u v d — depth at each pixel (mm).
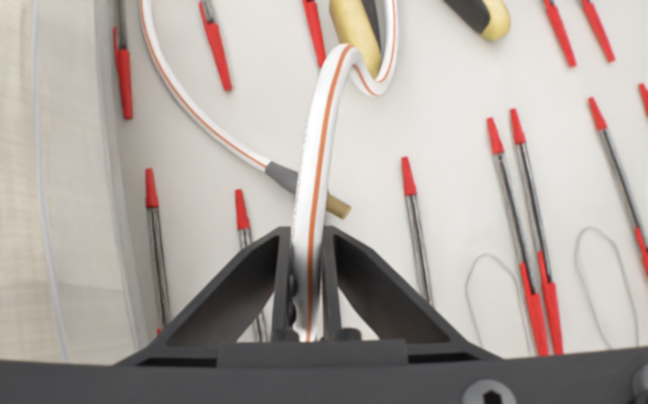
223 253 242
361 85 187
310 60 264
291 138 255
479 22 261
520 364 55
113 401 52
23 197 136
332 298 91
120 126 252
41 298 134
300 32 268
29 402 51
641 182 261
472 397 51
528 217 253
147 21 257
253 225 245
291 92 260
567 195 257
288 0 271
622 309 246
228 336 116
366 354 60
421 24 273
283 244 113
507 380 54
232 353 60
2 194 130
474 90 266
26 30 151
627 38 280
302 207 111
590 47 277
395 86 264
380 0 274
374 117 260
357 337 63
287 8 270
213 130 247
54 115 155
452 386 53
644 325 245
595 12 274
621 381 53
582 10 282
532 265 248
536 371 54
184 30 265
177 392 53
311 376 54
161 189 246
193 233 243
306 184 111
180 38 264
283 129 256
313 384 54
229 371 55
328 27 269
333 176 252
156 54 253
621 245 253
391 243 247
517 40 274
